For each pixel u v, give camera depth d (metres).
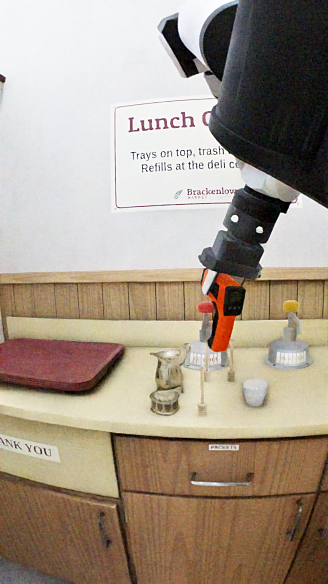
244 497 0.639
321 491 0.610
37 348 1.060
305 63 0.130
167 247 1.104
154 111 1.044
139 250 1.121
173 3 0.967
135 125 1.061
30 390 0.777
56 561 0.786
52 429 0.709
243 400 0.711
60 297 1.185
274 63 0.139
